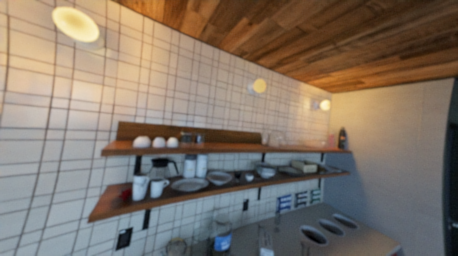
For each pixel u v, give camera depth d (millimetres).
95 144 900
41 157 813
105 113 912
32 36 787
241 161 1455
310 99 2001
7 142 768
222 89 1306
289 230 1529
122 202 777
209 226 1308
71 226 882
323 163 2241
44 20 803
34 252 834
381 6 775
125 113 958
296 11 815
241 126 1434
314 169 1730
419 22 873
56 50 820
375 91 1888
